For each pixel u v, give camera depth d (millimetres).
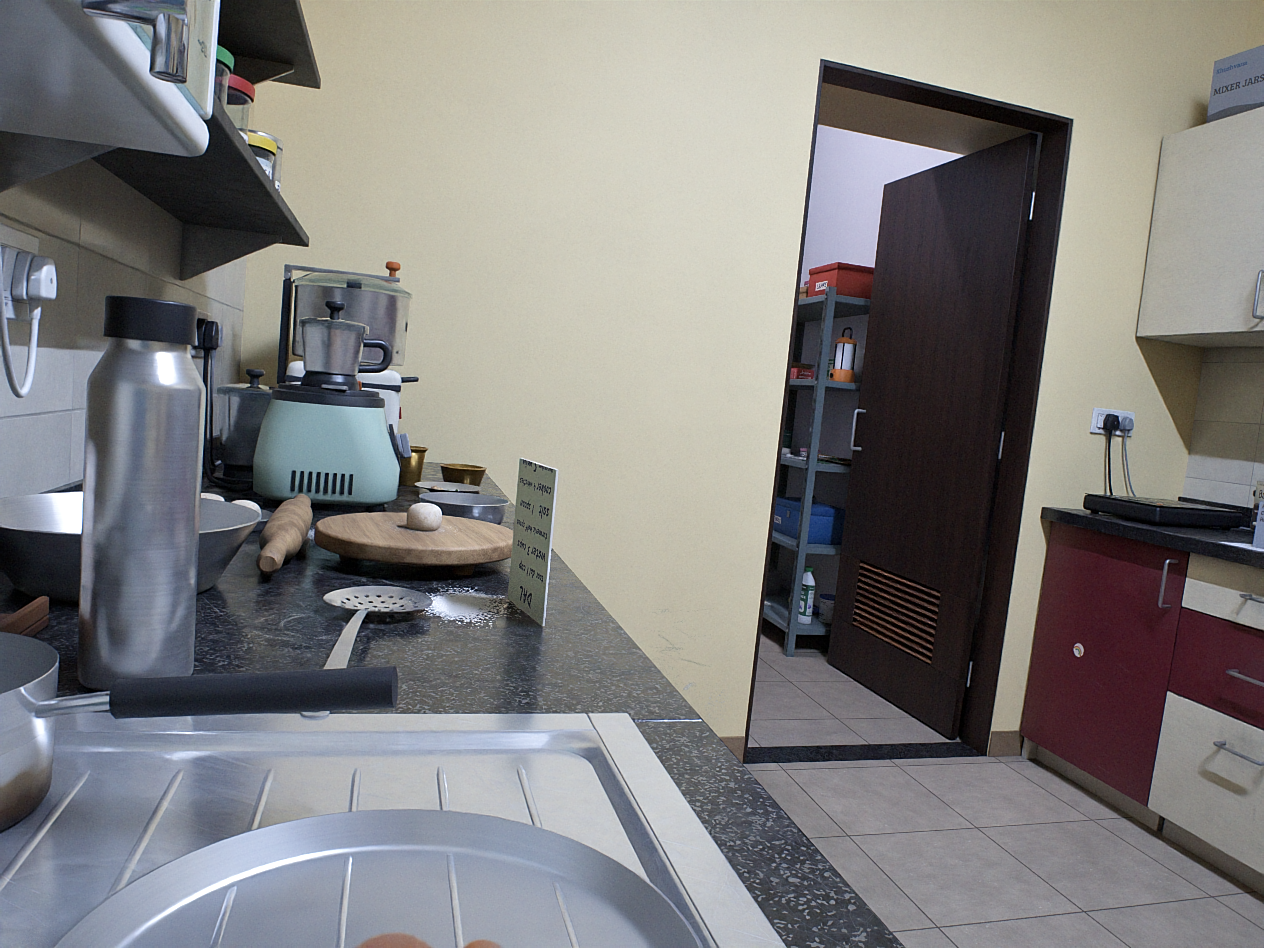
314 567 956
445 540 980
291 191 2121
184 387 546
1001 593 2859
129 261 1217
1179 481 2975
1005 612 2841
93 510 534
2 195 816
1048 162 2774
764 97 2416
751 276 2467
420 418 2268
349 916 357
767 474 2551
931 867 2117
